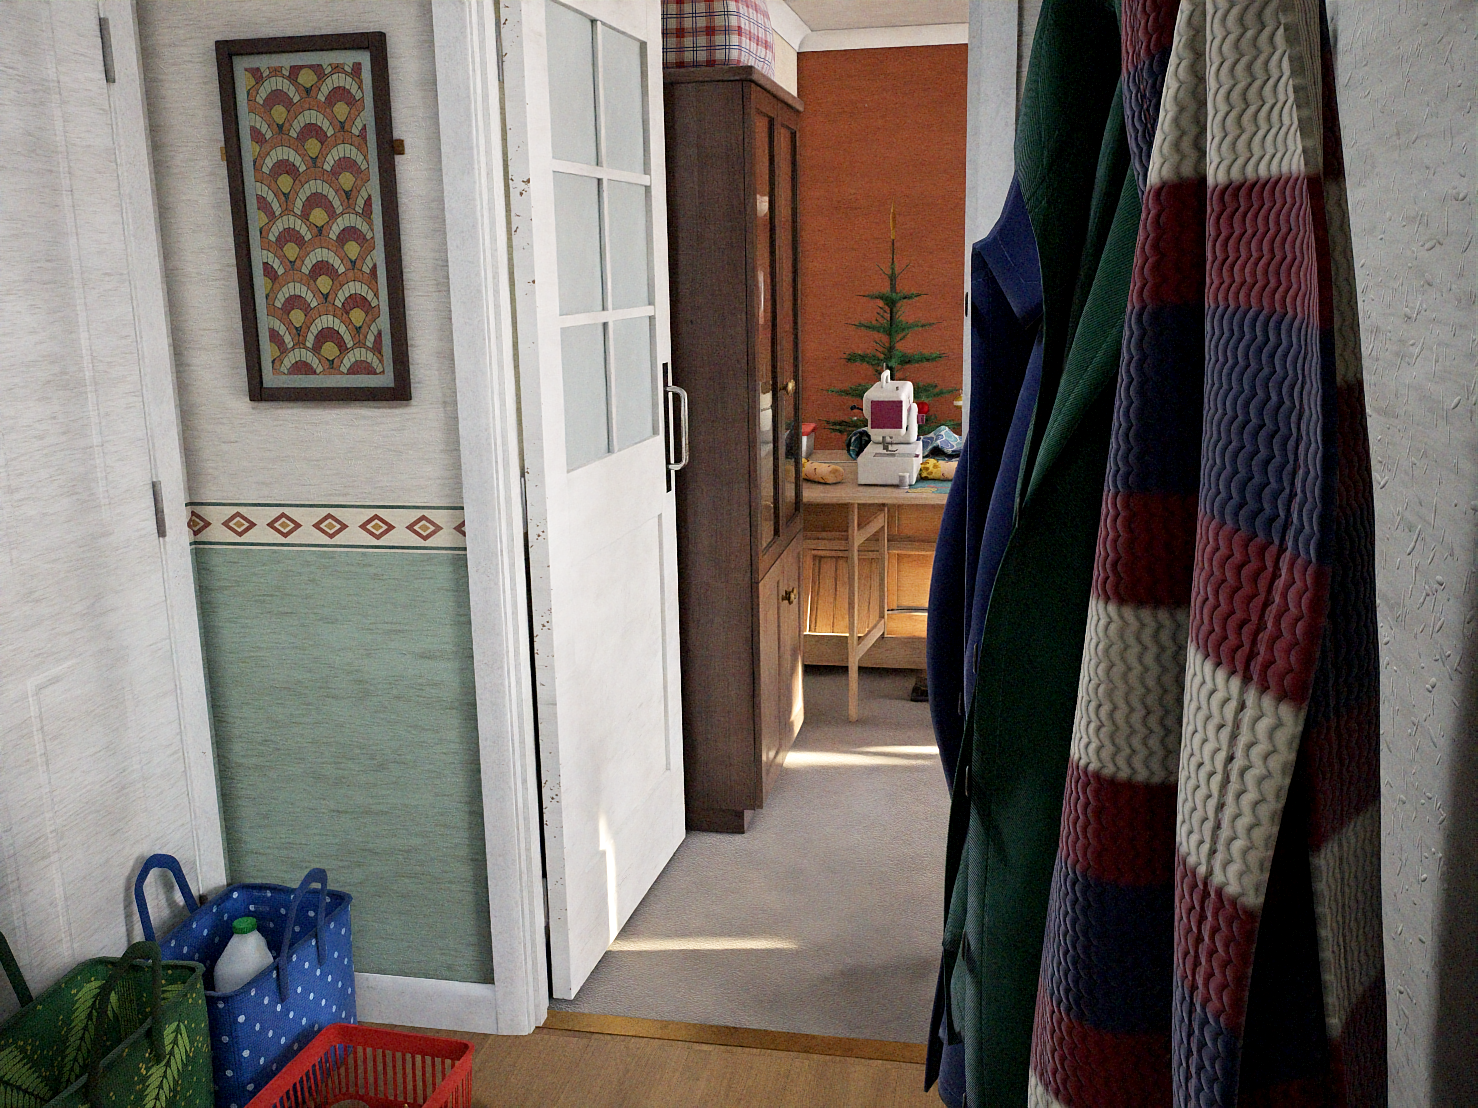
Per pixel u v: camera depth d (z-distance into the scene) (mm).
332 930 2425
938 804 3610
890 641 4636
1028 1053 700
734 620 3320
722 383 3199
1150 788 382
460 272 2265
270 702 2531
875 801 3639
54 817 2135
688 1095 2372
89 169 2186
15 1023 1985
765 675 3430
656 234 3016
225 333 2388
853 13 5528
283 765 2555
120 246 2266
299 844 2586
